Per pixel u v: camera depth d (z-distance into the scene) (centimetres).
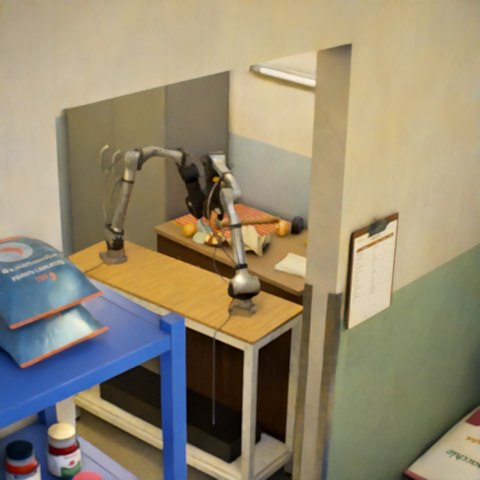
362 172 266.2
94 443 417.8
